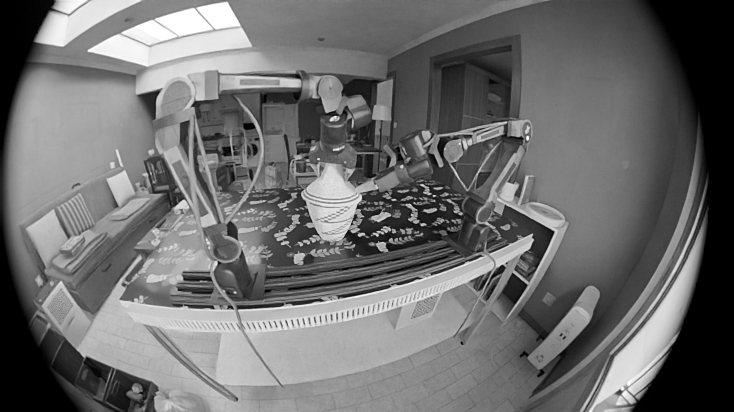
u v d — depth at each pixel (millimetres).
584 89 598
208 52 2104
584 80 579
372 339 892
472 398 614
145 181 2402
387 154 503
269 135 4994
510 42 1000
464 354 907
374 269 492
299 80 328
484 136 451
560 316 751
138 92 1893
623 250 425
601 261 558
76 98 700
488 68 2587
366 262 535
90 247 715
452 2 1120
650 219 273
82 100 809
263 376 628
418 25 1696
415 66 2301
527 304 1045
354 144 3972
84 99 839
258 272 441
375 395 724
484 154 3179
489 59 2193
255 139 4893
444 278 483
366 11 1511
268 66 2541
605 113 505
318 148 469
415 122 2499
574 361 375
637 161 353
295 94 377
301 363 732
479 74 2247
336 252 586
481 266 515
